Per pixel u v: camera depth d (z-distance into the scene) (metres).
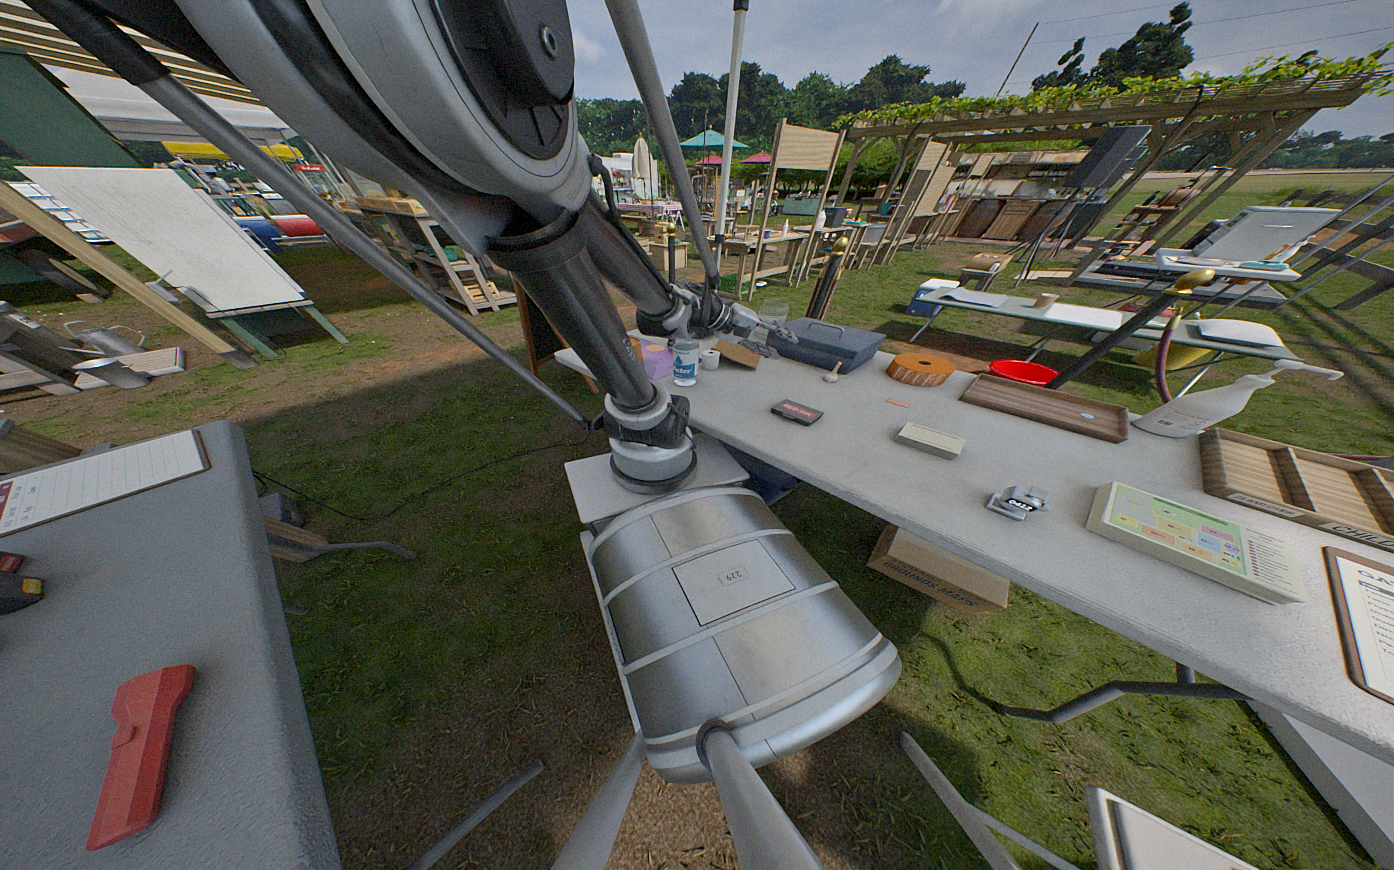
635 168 10.355
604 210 0.259
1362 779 0.690
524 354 2.550
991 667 0.907
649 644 0.462
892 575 1.099
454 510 1.331
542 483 1.454
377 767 0.745
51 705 0.327
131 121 6.158
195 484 0.566
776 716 0.357
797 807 0.701
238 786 0.284
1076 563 0.456
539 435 1.731
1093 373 2.343
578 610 1.022
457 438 1.706
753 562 0.504
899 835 0.671
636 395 0.455
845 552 1.188
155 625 0.386
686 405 0.593
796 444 0.663
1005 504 0.512
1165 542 0.455
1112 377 2.295
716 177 19.776
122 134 7.476
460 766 0.747
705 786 0.724
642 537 0.562
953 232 8.629
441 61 0.115
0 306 2.253
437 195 0.177
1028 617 1.012
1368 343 2.827
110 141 1.905
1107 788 0.725
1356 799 0.682
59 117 1.782
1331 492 0.559
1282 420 1.881
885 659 0.430
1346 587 0.426
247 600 0.411
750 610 0.445
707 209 10.596
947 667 0.906
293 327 2.875
